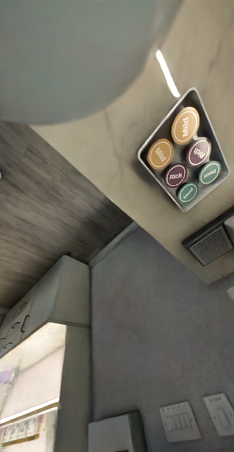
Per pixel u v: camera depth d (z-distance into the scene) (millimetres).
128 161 266
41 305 1176
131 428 565
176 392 576
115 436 580
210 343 577
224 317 586
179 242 437
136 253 1178
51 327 968
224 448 435
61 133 223
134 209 334
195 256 452
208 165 273
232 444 429
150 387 647
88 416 754
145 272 1007
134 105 218
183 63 199
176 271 842
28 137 887
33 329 1049
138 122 232
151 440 558
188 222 391
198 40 188
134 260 1152
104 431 617
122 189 299
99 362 905
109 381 796
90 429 662
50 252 1506
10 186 1043
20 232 1295
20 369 1465
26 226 1268
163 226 384
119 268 1238
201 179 289
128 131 237
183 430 506
